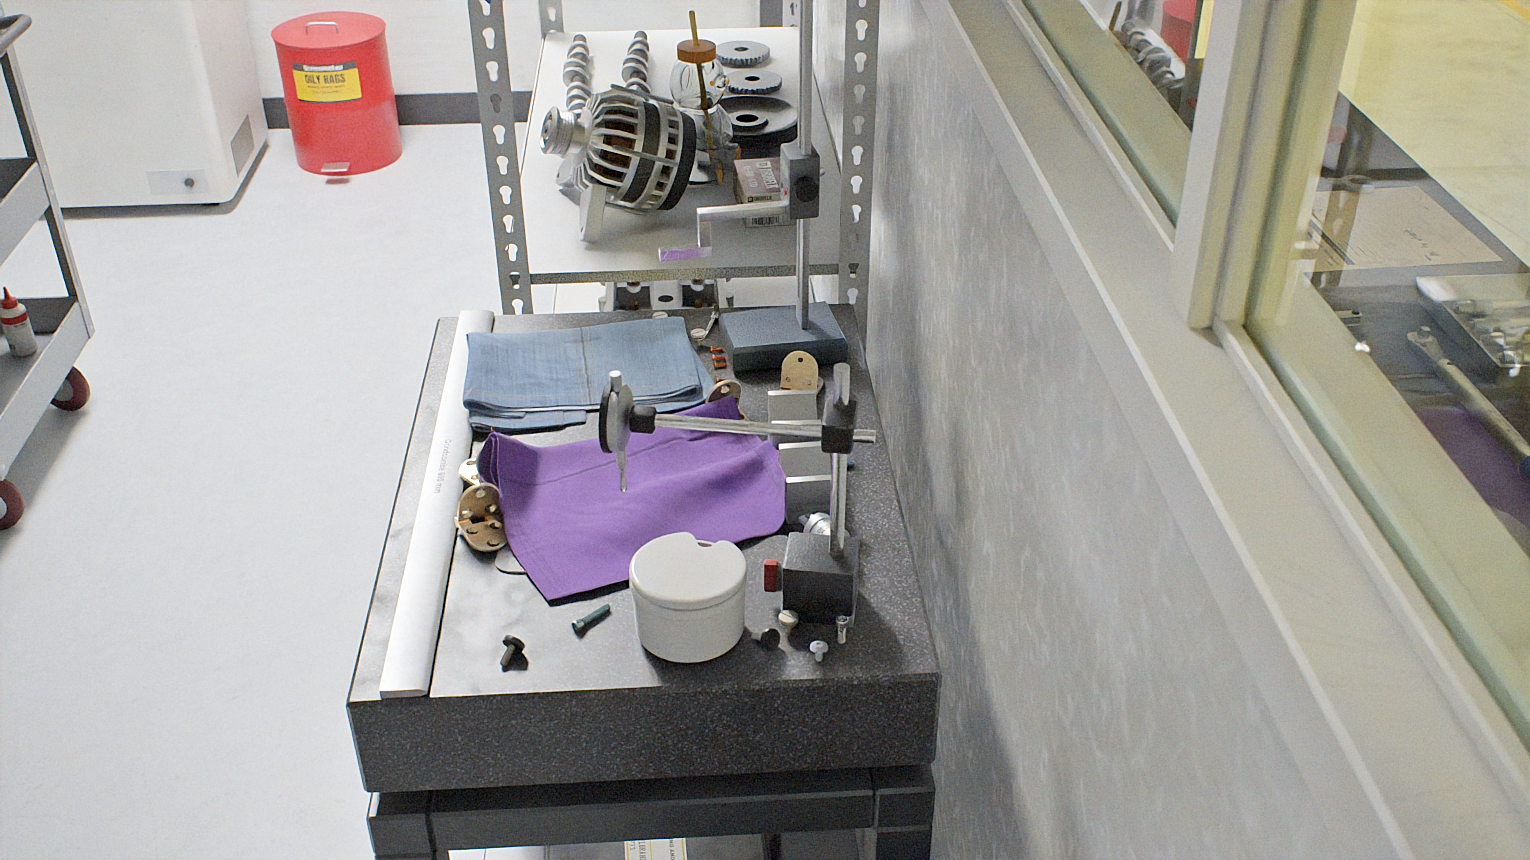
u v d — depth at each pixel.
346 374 3.305
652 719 1.161
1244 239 0.807
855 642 1.190
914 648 1.184
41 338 3.126
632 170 1.880
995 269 1.216
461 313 1.625
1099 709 0.954
